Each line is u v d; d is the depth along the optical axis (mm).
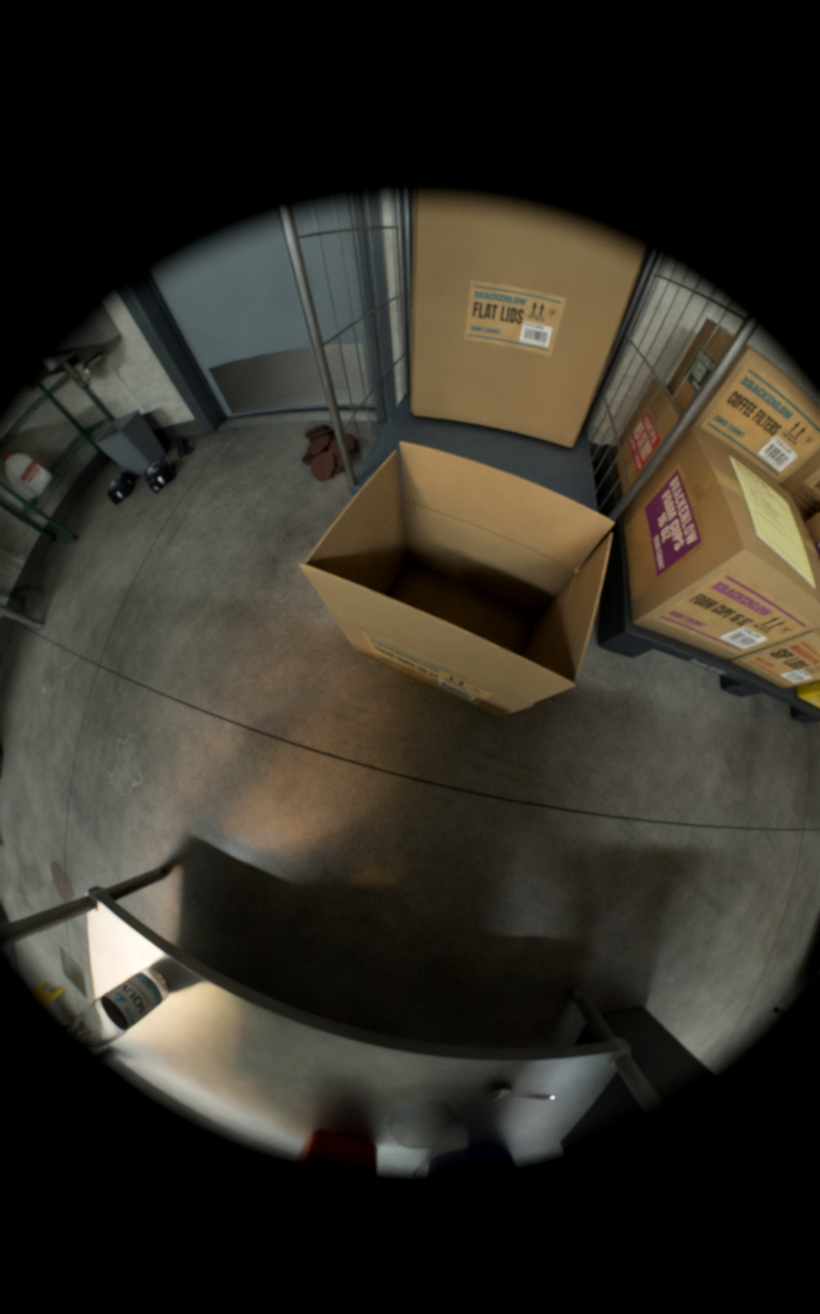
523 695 434
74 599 838
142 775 671
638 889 579
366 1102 262
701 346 273
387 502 493
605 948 543
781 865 533
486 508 476
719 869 566
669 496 456
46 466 732
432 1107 257
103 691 734
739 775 630
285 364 776
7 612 610
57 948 475
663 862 591
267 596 785
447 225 214
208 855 623
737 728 664
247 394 912
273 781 671
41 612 842
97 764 676
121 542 889
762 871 541
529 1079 272
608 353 415
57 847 596
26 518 746
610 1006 487
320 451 869
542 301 346
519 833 634
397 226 241
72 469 906
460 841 634
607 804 639
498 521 492
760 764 631
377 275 400
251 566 813
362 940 577
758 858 555
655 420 491
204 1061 268
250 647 751
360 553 502
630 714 689
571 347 431
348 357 751
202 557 833
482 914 589
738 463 330
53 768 668
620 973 516
